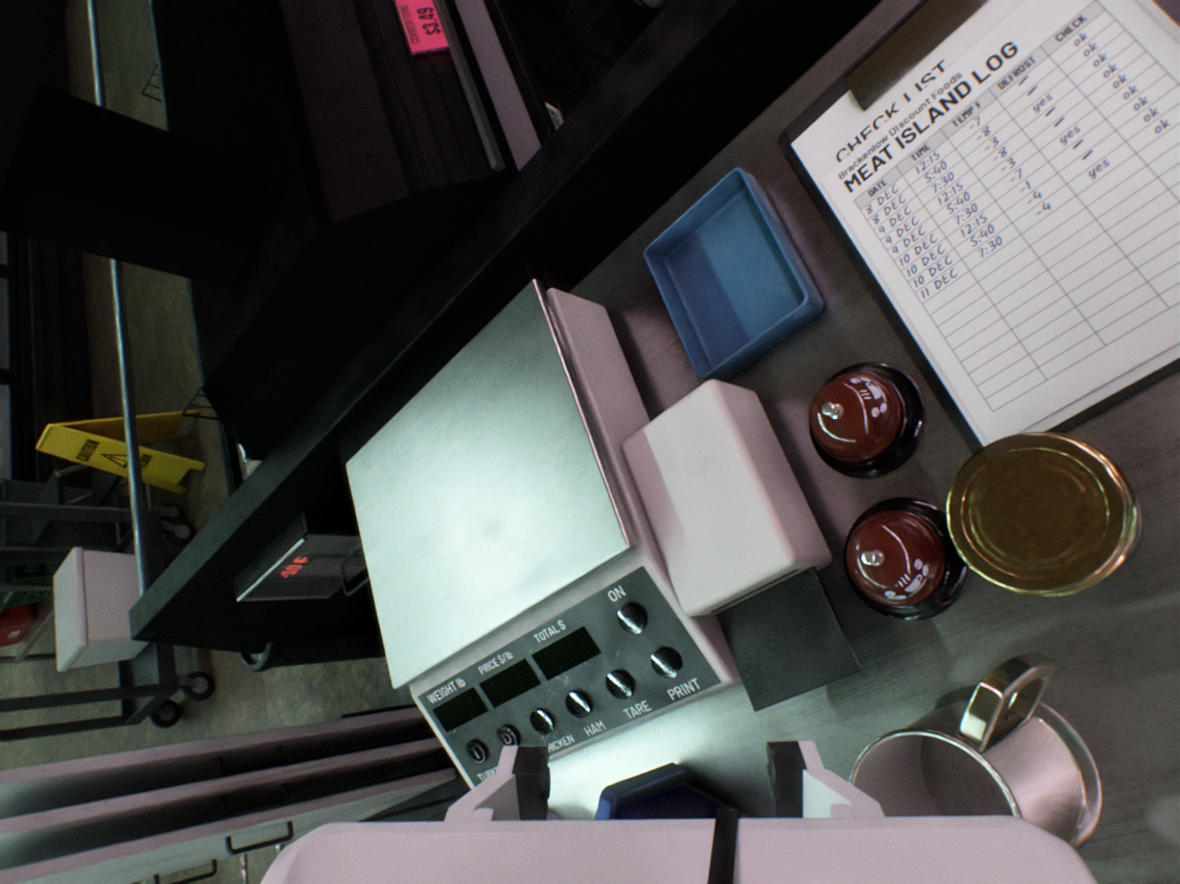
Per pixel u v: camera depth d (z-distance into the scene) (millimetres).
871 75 577
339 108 859
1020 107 514
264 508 1167
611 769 704
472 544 704
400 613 770
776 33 682
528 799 248
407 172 805
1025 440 422
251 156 930
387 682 2435
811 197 615
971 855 188
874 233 575
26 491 3794
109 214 789
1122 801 448
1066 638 474
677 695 611
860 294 583
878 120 581
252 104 942
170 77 1159
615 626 623
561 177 766
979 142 530
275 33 919
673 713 664
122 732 3984
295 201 839
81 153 794
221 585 1369
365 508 830
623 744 697
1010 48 521
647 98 703
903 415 540
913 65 565
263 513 1180
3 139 606
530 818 250
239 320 911
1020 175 510
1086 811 447
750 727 613
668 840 201
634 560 599
